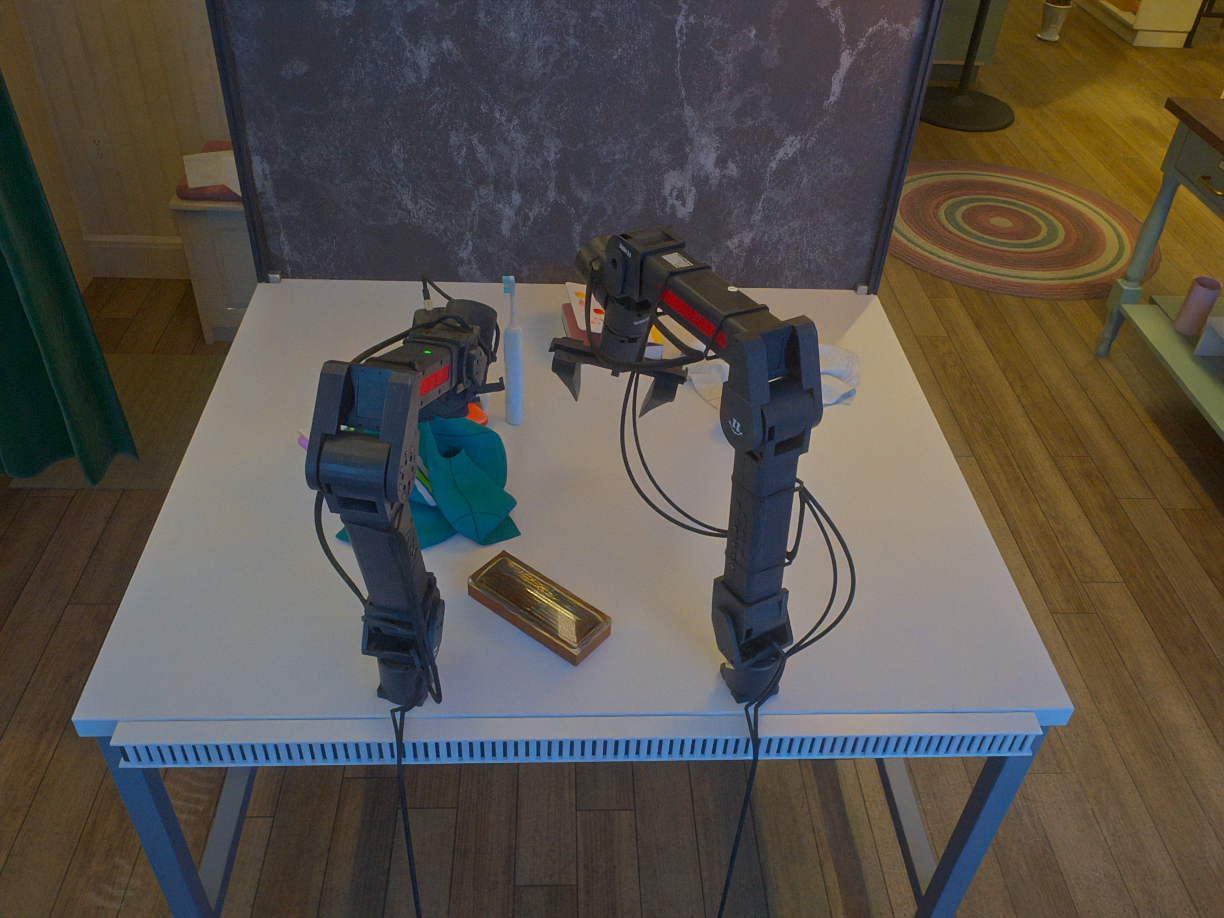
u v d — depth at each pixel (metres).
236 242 2.816
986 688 1.240
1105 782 2.012
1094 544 2.542
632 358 1.244
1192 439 2.903
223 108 2.968
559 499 1.463
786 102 1.736
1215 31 6.049
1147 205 4.108
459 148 1.757
